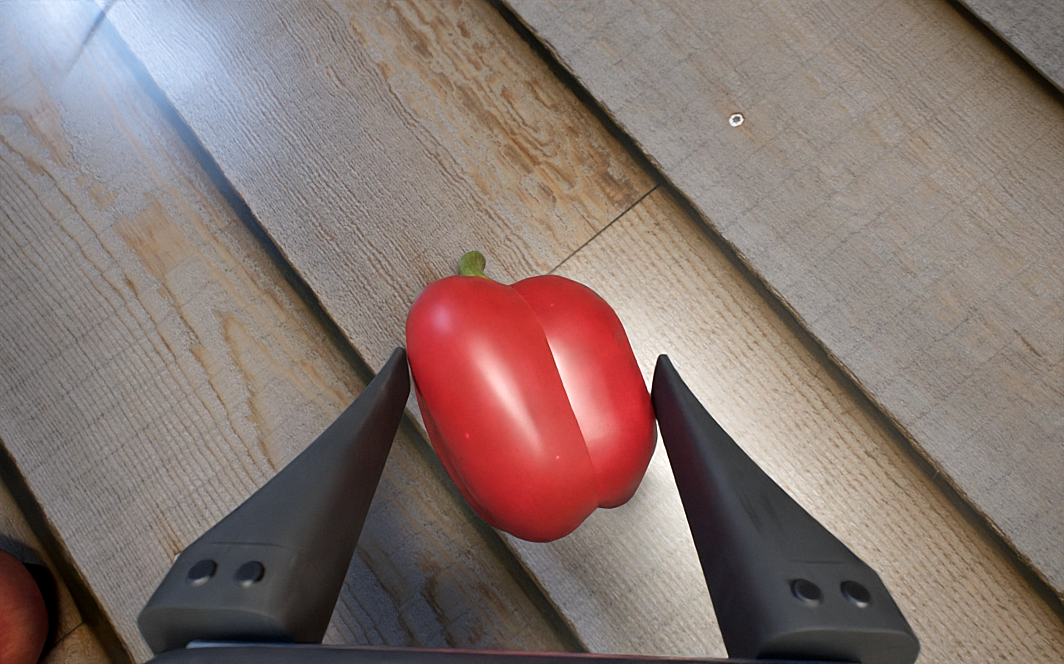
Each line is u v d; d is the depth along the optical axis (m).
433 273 0.222
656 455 0.206
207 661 0.074
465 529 0.206
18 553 0.216
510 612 0.201
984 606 0.191
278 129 0.236
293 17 0.244
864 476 0.200
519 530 0.154
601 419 0.146
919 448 0.200
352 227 0.227
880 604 0.085
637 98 0.228
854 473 0.201
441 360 0.143
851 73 0.224
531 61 0.233
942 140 0.217
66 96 0.245
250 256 0.228
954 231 0.211
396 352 0.156
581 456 0.146
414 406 0.214
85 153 0.240
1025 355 0.203
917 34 0.224
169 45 0.246
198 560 0.090
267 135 0.236
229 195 0.233
